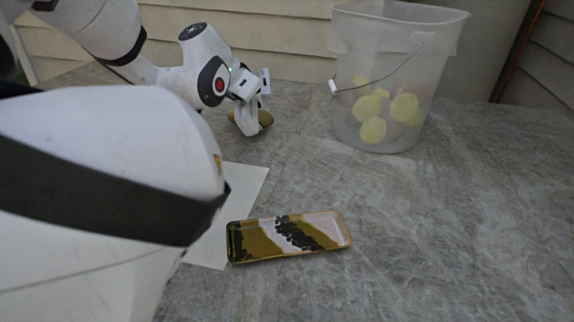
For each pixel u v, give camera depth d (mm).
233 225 583
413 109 764
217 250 551
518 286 513
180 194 151
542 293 504
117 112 143
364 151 839
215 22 1367
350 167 775
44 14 402
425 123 990
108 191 123
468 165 802
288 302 476
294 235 578
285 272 519
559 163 826
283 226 595
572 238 606
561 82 1448
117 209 127
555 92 1472
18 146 106
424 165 795
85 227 123
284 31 1319
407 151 847
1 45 189
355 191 699
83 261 126
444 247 576
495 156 843
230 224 580
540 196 709
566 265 552
